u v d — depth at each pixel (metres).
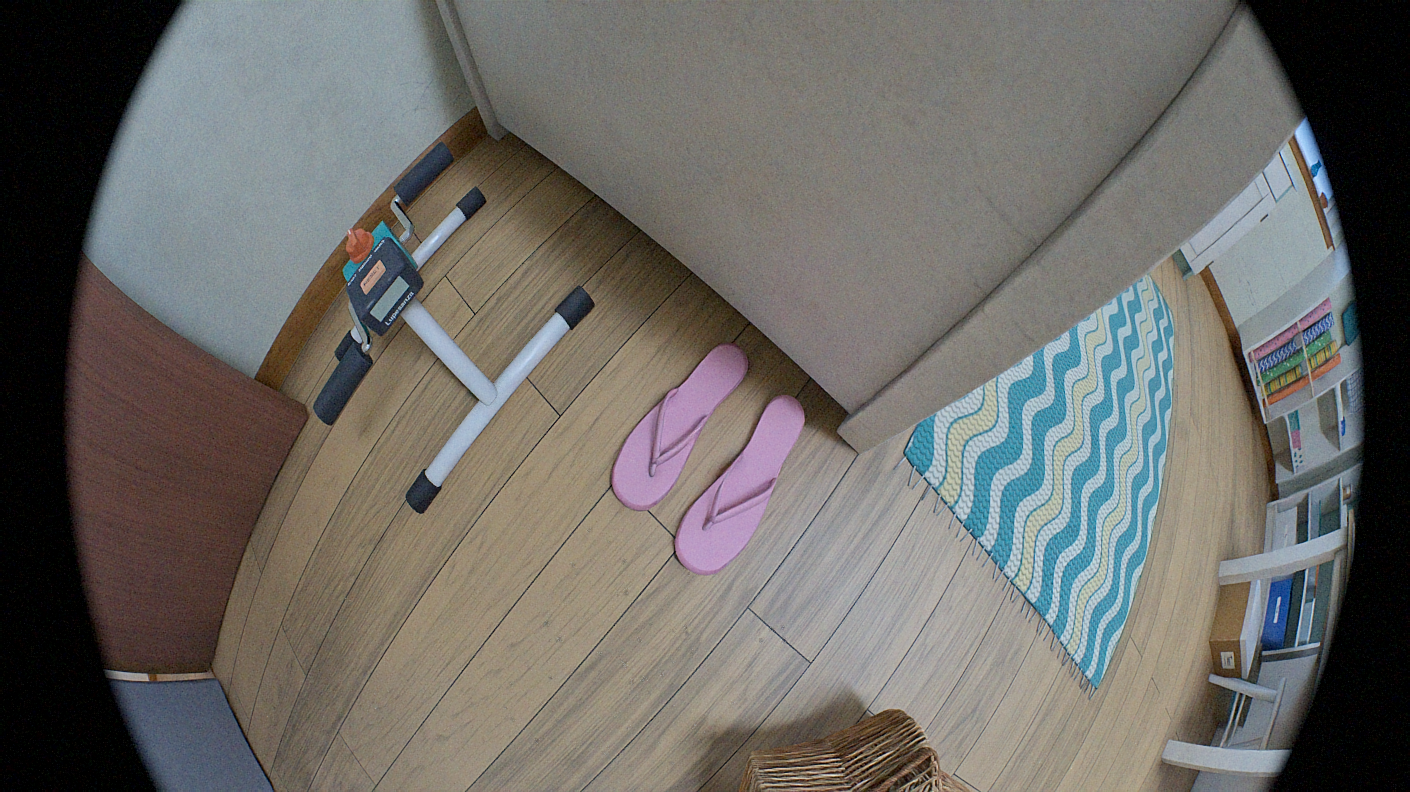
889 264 0.314
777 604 0.528
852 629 0.523
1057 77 0.112
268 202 0.347
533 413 0.573
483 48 0.463
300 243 0.463
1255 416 0.747
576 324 0.593
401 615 0.484
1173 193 0.085
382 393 0.565
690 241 0.531
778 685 0.501
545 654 0.494
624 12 0.274
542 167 0.686
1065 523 0.567
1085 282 0.167
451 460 0.521
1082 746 0.455
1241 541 0.572
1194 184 0.070
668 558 0.536
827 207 0.319
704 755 0.471
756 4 0.204
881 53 0.181
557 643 0.499
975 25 0.126
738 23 0.227
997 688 0.499
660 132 0.392
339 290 0.607
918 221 0.260
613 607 0.517
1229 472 0.637
